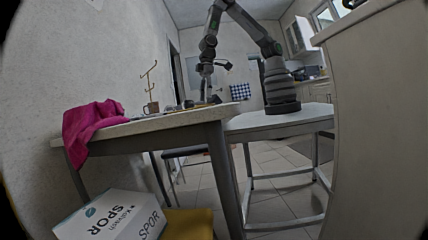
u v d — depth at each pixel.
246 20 0.591
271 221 0.704
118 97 0.785
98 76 0.588
